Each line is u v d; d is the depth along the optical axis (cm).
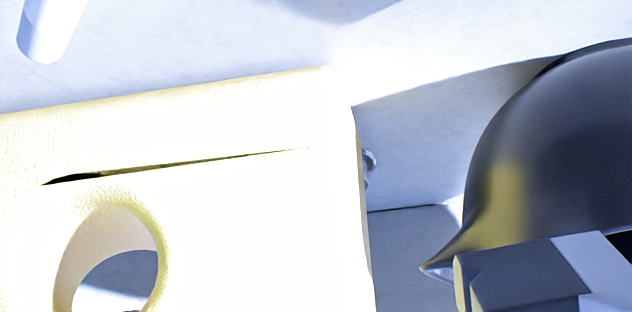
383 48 37.8
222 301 36.6
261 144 36.5
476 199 37.7
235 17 35.1
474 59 39.1
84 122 38.0
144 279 52.9
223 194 36.6
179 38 36.1
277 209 36.3
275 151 36.4
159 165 36.9
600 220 32.9
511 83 41.1
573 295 8.7
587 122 34.5
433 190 50.8
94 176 37.2
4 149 38.1
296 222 36.2
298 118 36.6
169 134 37.2
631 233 45.3
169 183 36.8
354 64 38.7
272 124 36.7
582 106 34.9
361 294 36.4
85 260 42.0
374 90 40.8
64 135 37.9
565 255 9.6
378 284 51.2
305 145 36.2
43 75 37.7
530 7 36.0
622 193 32.9
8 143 38.2
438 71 39.7
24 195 37.5
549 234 33.8
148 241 41.4
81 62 37.1
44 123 38.3
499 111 38.9
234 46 36.9
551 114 35.6
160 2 34.0
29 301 37.9
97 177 37.2
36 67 37.2
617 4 36.2
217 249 36.6
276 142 36.4
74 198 37.7
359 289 36.3
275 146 36.4
